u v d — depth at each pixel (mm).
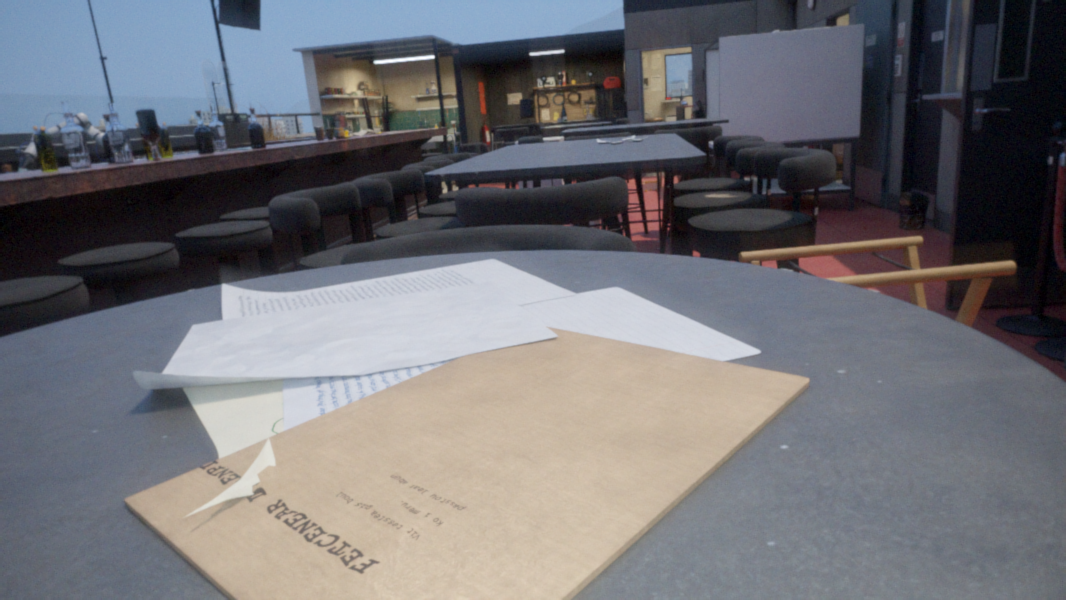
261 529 288
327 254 2244
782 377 399
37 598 261
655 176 11475
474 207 1868
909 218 5662
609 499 289
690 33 10885
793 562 247
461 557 259
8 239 2771
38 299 2019
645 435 342
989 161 3419
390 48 11913
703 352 455
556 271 724
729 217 2344
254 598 245
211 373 490
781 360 434
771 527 267
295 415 405
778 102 6616
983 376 387
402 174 2875
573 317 553
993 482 285
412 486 312
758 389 385
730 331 495
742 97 6649
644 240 6164
